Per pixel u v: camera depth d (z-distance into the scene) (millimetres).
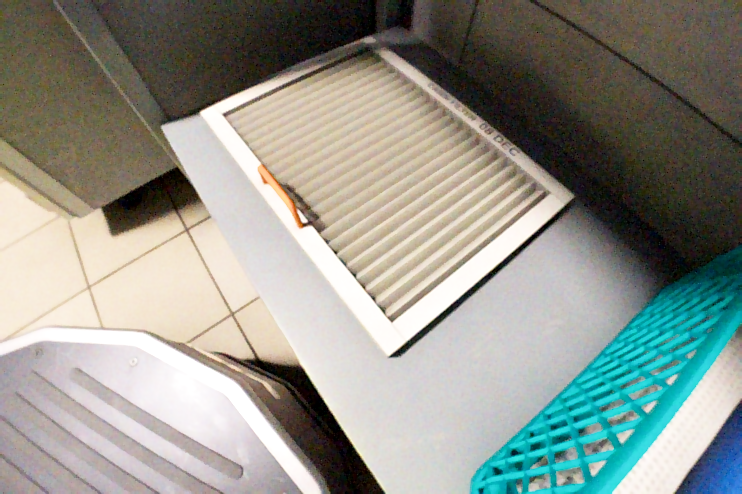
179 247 555
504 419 256
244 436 222
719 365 208
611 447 195
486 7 380
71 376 232
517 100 425
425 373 270
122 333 250
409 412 257
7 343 241
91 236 559
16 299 502
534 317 294
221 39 428
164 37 381
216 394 233
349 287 282
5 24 272
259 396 257
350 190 336
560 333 288
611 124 338
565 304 300
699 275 242
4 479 198
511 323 291
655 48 263
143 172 509
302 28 489
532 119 423
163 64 405
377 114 385
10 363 234
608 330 290
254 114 377
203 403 230
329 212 318
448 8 426
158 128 389
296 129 376
